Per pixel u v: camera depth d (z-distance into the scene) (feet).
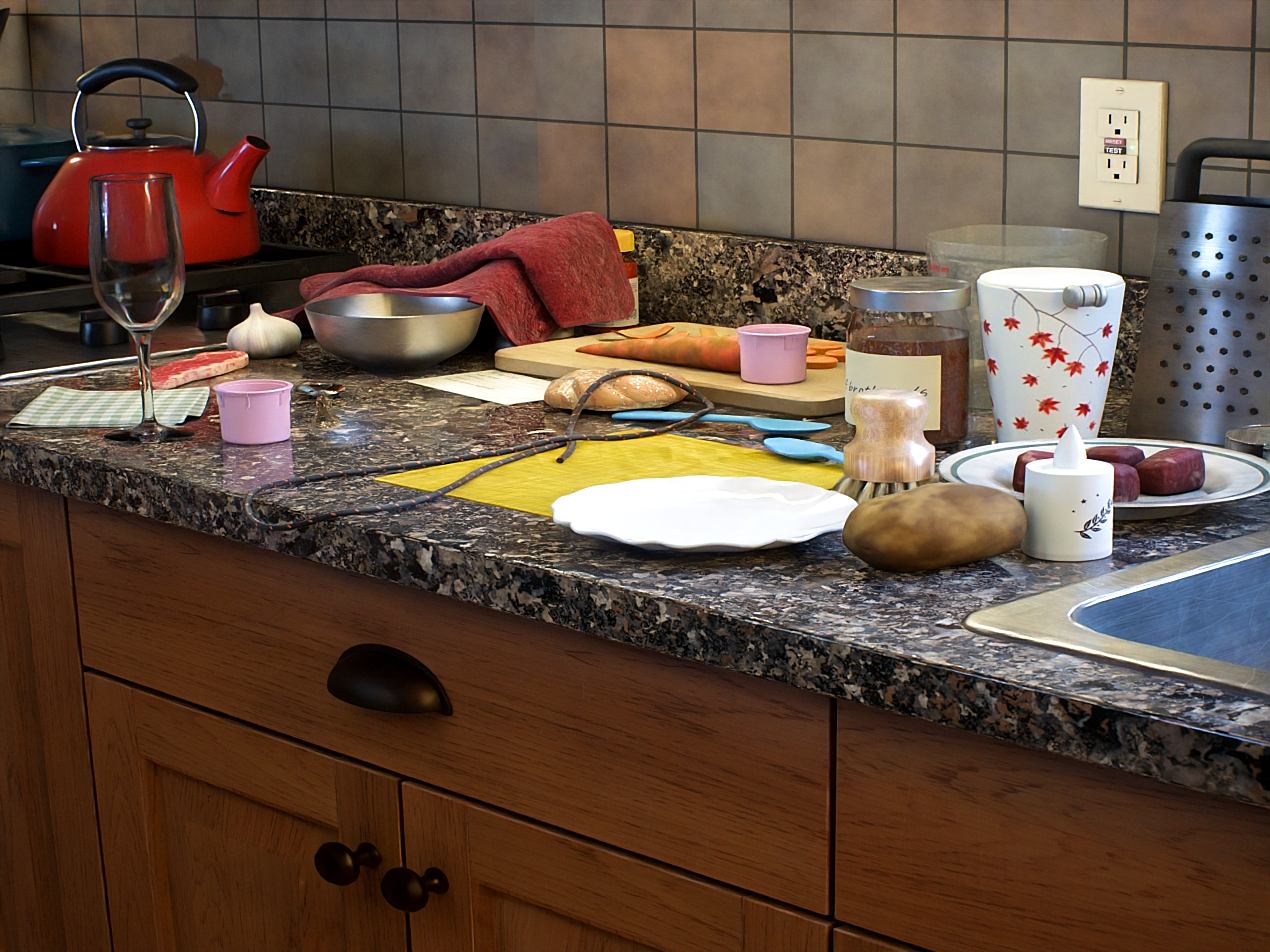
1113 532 4.731
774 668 4.174
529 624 4.704
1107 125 5.990
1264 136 5.727
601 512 4.802
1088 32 5.992
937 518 4.414
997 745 3.978
